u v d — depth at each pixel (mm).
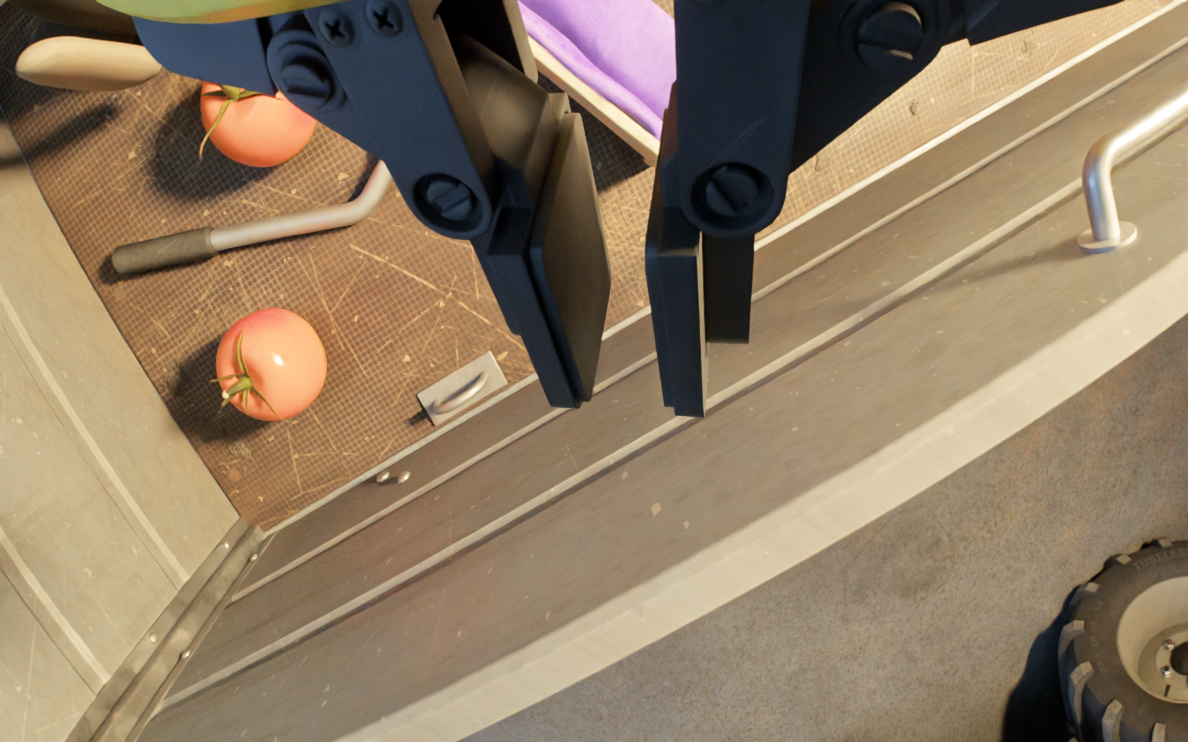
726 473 261
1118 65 428
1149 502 1304
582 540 275
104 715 335
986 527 1274
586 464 339
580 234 99
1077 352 212
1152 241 227
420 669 254
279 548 506
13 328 391
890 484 220
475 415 542
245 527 548
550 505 327
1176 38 407
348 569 388
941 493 1240
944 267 316
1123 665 1118
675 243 74
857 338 299
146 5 52
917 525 1256
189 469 512
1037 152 372
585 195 101
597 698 1312
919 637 1339
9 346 379
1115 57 448
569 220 92
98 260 480
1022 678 1411
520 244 79
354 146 474
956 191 391
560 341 94
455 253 502
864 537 1253
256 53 72
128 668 369
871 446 225
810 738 1394
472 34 81
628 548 252
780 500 227
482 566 302
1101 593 1260
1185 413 1248
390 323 513
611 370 450
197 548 481
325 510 530
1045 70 494
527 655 230
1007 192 347
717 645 1297
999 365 222
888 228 400
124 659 370
